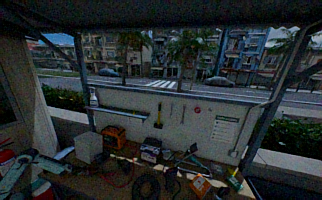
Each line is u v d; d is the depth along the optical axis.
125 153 1.142
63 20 0.898
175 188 0.834
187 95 0.955
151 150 0.994
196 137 1.089
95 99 1.179
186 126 1.081
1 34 1.034
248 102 0.844
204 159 1.131
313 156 1.427
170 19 0.759
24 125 1.279
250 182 1.012
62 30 0.931
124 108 1.217
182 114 1.052
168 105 1.062
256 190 0.945
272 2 0.522
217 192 0.825
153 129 1.201
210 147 1.083
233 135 0.981
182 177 0.924
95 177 0.878
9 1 0.642
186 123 1.071
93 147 0.995
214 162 1.101
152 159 1.021
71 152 1.110
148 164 1.029
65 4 0.702
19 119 1.242
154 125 1.092
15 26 1.115
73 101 2.317
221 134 1.008
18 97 1.202
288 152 1.478
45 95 2.419
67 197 1.406
